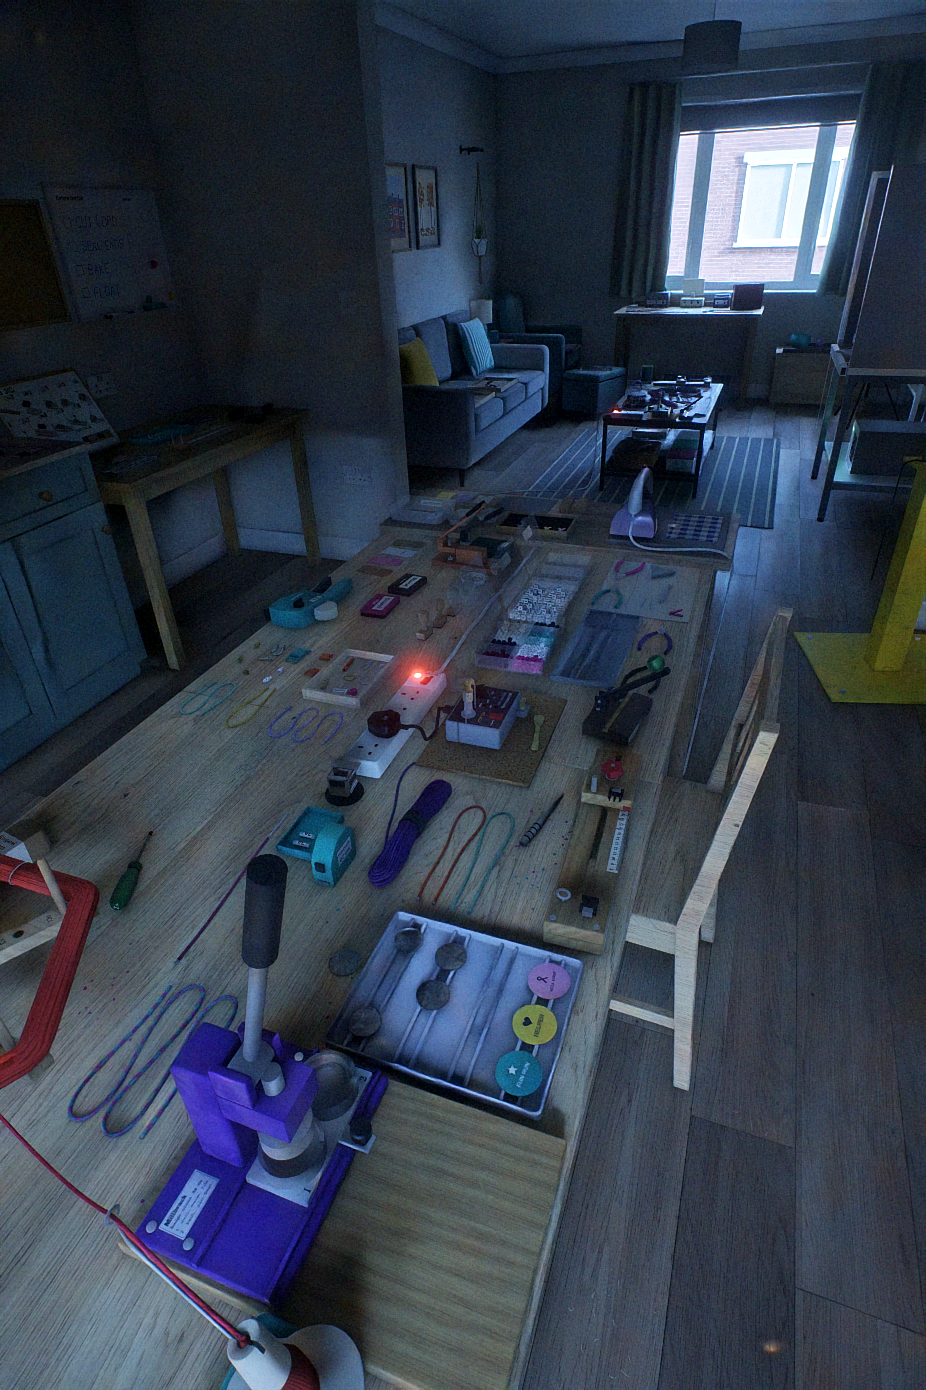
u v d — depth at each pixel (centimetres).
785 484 479.2
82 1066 80.0
